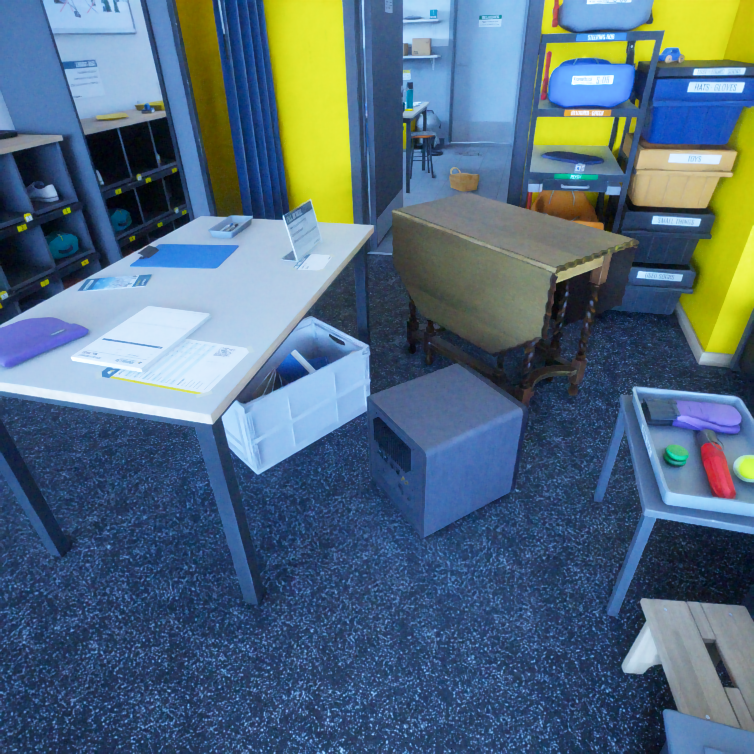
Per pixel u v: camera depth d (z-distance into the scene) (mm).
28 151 2726
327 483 1914
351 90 3279
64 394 1154
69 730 1247
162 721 1258
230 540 1350
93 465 2033
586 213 2990
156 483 1939
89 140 2711
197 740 1221
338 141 3485
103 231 3026
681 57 2422
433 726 1232
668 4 2675
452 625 1441
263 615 1482
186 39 3384
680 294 2713
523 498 1826
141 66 2430
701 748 856
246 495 1875
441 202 2377
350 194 3662
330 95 3340
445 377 1792
